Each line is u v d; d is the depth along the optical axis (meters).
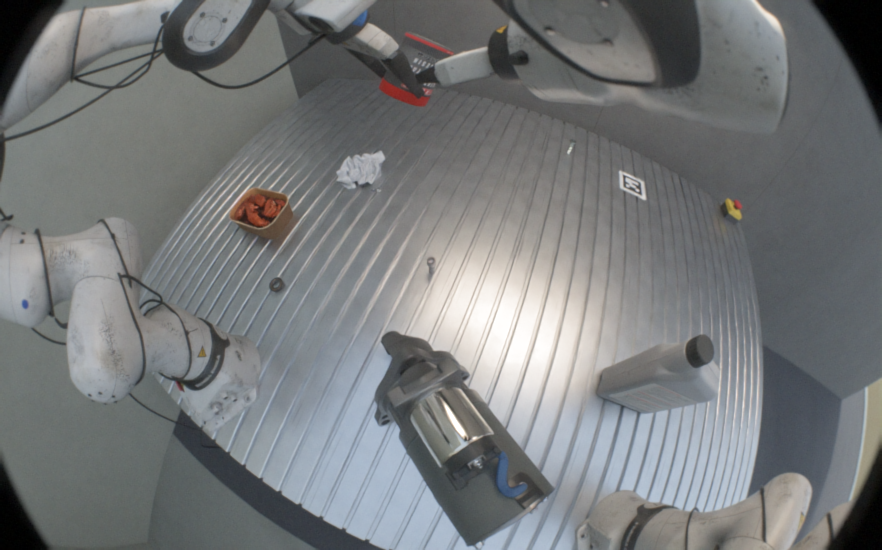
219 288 0.578
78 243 0.148
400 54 0.256
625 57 0.073
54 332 0.385
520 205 0.688
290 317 0.551
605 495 0.393
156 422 1.013
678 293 0.587
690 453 0.407
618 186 0.743
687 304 0.570
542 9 0.068
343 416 0.470
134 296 0.225
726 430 0.414
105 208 0.582
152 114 0.630
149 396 0.969
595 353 0.532
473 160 0.779
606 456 0.429
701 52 0.053
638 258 0.638
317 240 0.636
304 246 0.629
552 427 0.472
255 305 0.561
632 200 0.720
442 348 0.530
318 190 0.709
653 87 0.082
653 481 0.395
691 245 0.657
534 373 0.508
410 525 0.383
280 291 0.577
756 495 0.125
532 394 0.491
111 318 0.174
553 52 0.093
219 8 0.110
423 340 0.456
